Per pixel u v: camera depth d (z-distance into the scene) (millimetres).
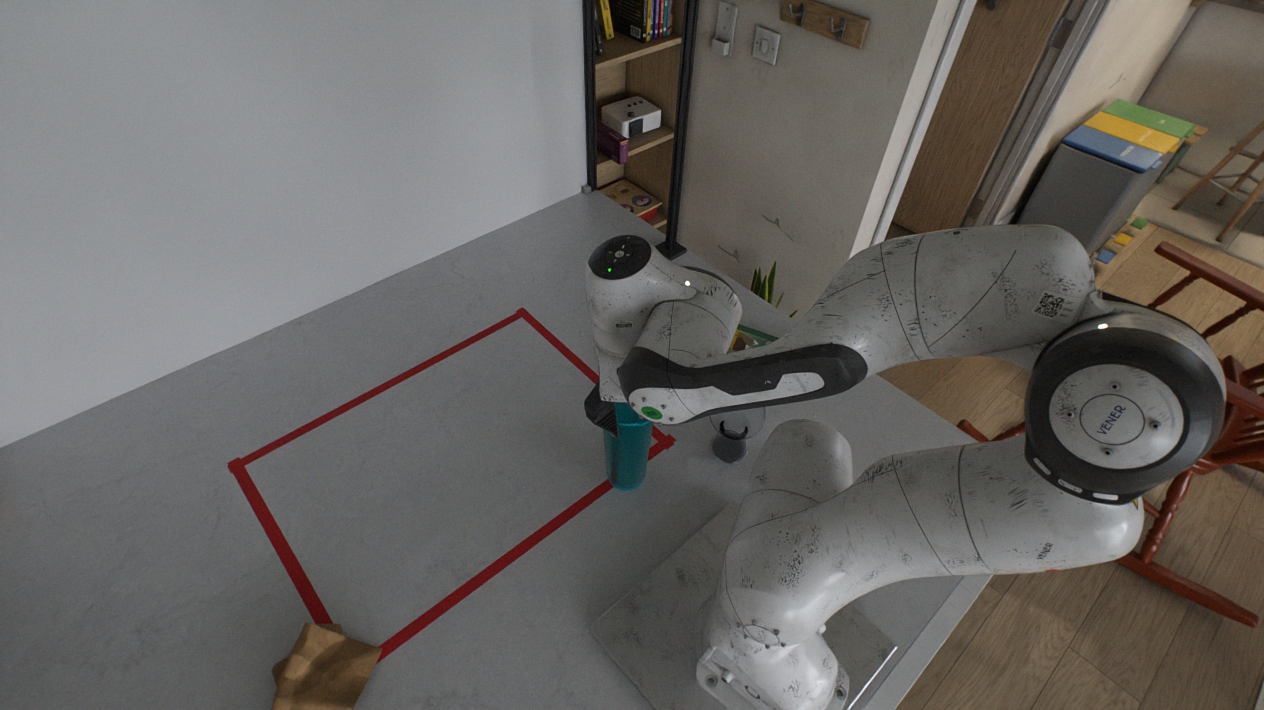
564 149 1617
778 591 578
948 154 2874
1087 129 2862
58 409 1145
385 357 1295
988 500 503
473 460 1130
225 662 888
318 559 995
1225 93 3444
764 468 685
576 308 1416
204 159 1081
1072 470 426
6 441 1117
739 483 1116
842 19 1615
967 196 2904
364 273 1419
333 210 1287
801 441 690
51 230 994
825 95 1773
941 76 1648
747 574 597
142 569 975
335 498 1069
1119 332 413
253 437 1149
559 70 1473
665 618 934
